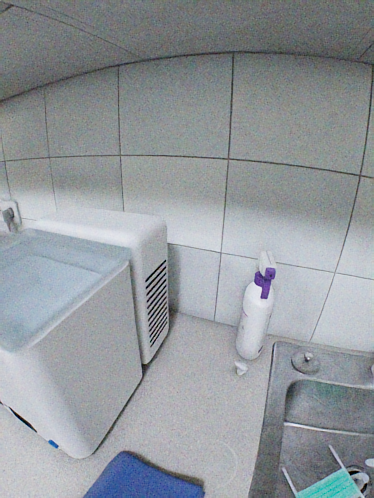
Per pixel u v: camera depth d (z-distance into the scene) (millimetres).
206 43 331
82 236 380
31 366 193
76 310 243
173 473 289
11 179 701
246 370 459
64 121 543
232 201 478
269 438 335
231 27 266
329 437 449
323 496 322
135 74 439
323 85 335
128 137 502
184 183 500
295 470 390
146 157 507
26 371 192
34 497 223
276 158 416
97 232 371
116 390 348
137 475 268
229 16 235
